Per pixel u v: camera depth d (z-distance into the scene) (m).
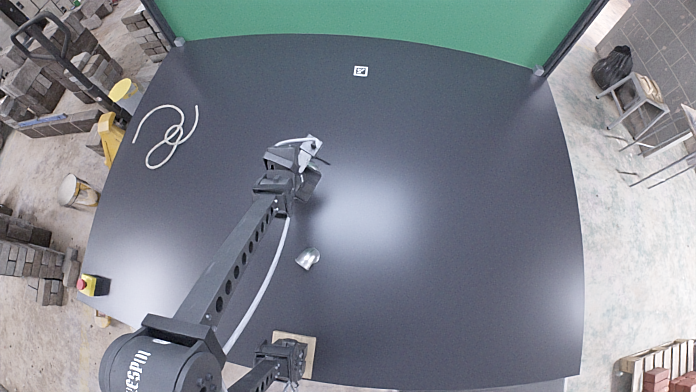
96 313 1.239
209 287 0.244
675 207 1.482
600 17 2.453
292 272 0.713
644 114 1.599
